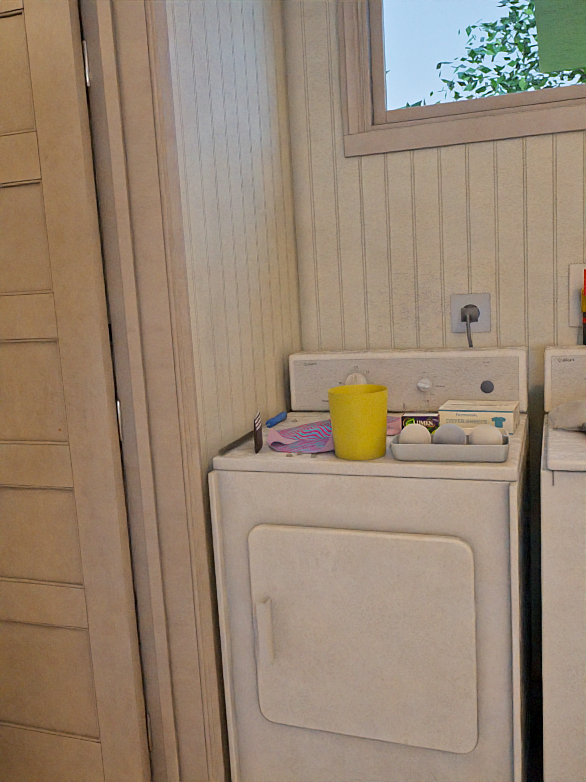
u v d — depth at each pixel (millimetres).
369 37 2234
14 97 1602
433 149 2191
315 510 1647
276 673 1713
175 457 1646
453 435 1553
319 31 2252
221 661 1829
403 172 2232
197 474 1679
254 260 2047
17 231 1653
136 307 1608
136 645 1743
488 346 2226
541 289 2149
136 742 1757
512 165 2123
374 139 2232
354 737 1703
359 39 2205
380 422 1610
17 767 1898
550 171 2091
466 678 1555
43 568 1780
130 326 1620
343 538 1601
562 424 1669
